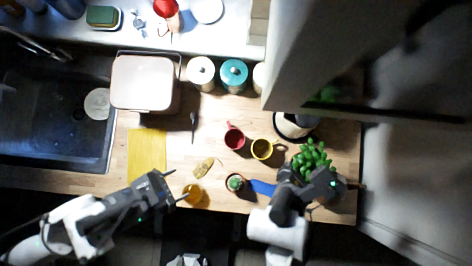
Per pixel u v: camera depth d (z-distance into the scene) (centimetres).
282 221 50.9
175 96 98.6
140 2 96.2
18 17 95.4
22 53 110.8
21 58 110.5
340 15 19.4
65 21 95.3
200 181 105.9
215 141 107.8
